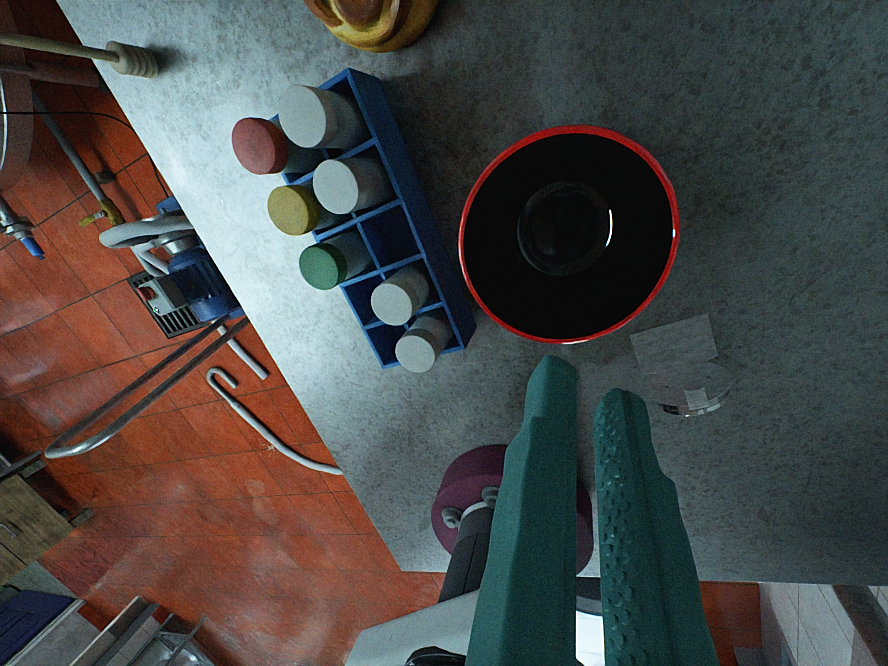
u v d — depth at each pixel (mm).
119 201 1488
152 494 2588
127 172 1416
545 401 114
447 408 397
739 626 1727
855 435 302
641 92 236
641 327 305
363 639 343
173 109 319
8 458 2879
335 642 2979
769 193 244
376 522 527
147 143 341
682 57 224
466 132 271
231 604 3158
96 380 2113
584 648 2131
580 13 226
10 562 2530
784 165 235
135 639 3396
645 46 226
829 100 217
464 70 254
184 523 2672
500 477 360
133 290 1702
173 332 1769
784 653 1430
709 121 234
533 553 76
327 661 3211
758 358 293
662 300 291
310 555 2428
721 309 284
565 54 237
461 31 245
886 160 222
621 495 103
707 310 286
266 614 3068
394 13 225
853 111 216
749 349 292
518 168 225
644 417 125
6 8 976
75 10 301
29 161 1509
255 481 2185
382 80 269
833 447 311
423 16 235
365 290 333
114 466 2537
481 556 328
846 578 370
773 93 221
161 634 3449
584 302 261
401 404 411
